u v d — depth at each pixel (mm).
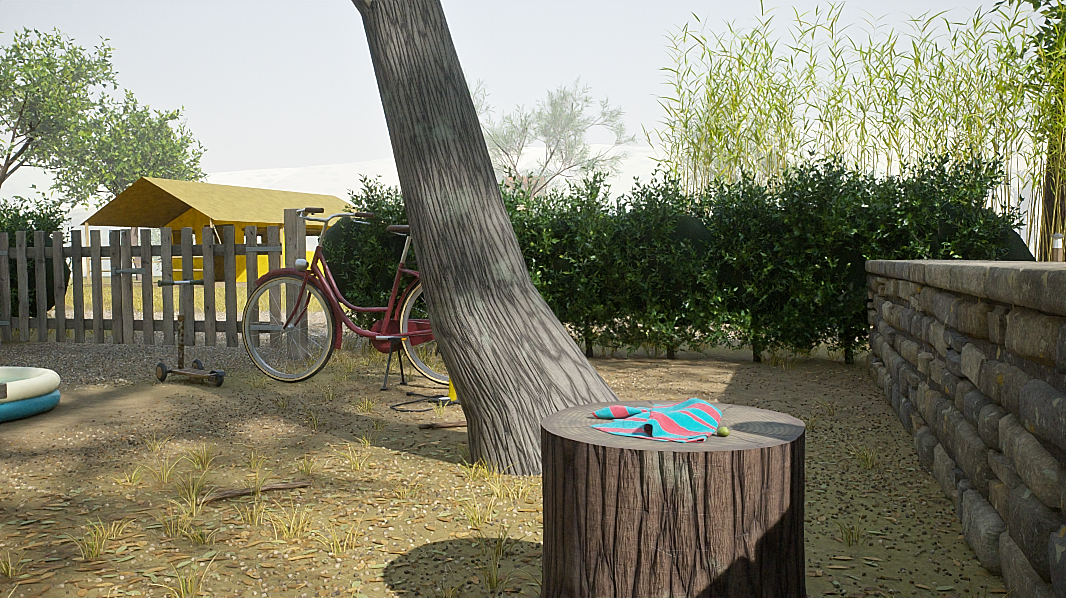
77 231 6959
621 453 1318
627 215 6334
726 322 6125
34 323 7176
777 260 5778
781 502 1340
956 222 5493
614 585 1330
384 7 3113
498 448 2924
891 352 4157
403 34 3060
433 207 2914
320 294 5084
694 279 6060
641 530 1309
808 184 5627
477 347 2876
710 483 1293
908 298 3479
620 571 1325
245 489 2698
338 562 2093
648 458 1301
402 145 3003
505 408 2887
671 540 1298
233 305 6522
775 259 5785
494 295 2923
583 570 1367
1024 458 1659
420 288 4885
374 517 2455
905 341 3659
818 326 5847
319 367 5111
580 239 6069
